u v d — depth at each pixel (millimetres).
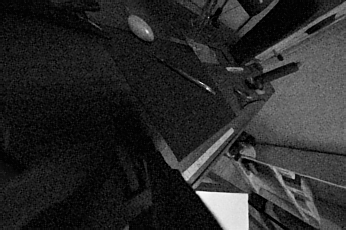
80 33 81
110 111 72
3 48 55
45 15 65
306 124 665
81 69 72
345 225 653
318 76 525
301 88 596
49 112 56
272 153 816
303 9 149
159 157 59
